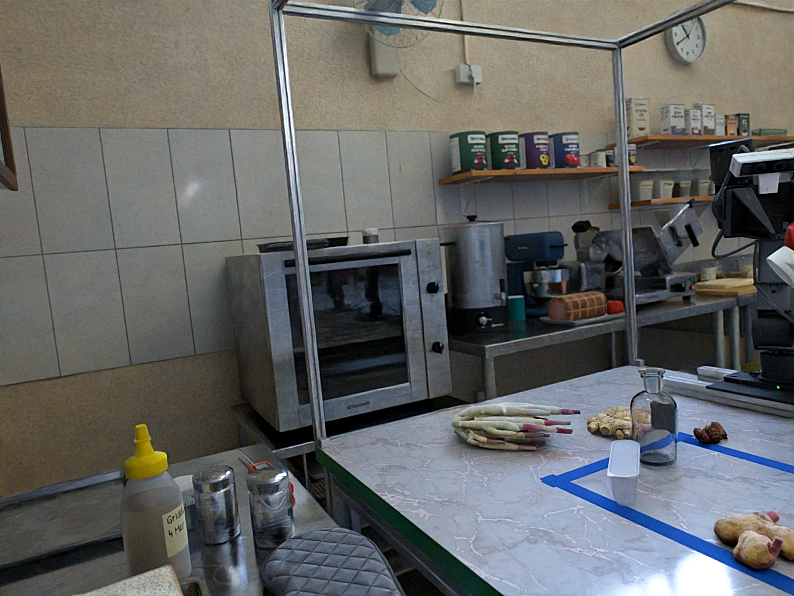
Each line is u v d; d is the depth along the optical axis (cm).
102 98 193.3
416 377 186.4
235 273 195.4
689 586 59.9
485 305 206.1
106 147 193.9
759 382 114.1
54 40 186.3
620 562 65.2
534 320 227.8
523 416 109.1
